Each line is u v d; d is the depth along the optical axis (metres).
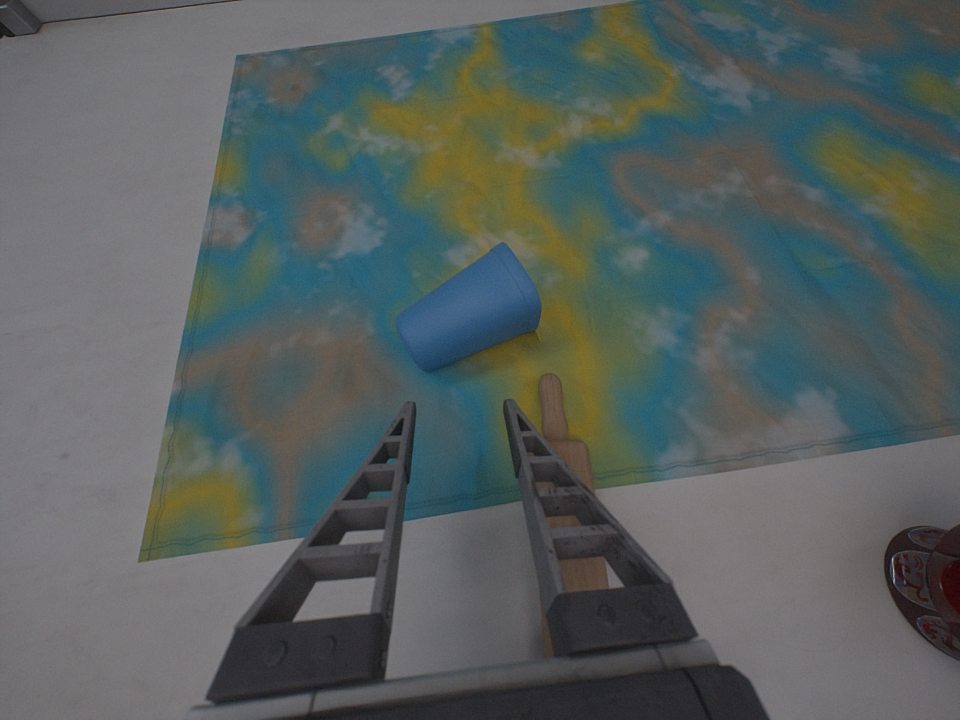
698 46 0.378
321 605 0.201
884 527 0.204
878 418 0.226
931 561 0.175
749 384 0.238
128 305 0.283
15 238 0.314
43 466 0.237
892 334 0.248
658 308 0.262
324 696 0.070
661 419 0.232
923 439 0.221
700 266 0.275
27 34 0.437
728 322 0.256
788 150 0.315
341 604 0.200
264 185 0.326
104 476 0.233
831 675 0.181
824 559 0.200
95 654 0.196
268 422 0.241
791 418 0.229
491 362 0.251
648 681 0.068
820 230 0.283
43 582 0.211
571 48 0.386
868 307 0.256
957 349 0.242
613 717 0.063
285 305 0.276
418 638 0.193
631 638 0.077
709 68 0.364
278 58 0.400
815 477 0.216
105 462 0.236
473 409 0.239
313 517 0.217
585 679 0.075
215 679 0.068
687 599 0.195
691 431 0.228
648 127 0.335
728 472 0.219
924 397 0.230
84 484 0.231
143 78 0.396
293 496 0.222
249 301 0.279
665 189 0.306
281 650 0.071
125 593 0.207
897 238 0.277
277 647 0.072
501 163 0.325
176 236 0.308
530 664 0.077
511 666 0.076
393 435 0.137
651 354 0.249
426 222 0.302
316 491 0.223
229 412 0.245
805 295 0.261
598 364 0.248
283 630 0.075
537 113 0.349
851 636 0.186
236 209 0.316
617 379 0.243
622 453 0.224
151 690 0.189
